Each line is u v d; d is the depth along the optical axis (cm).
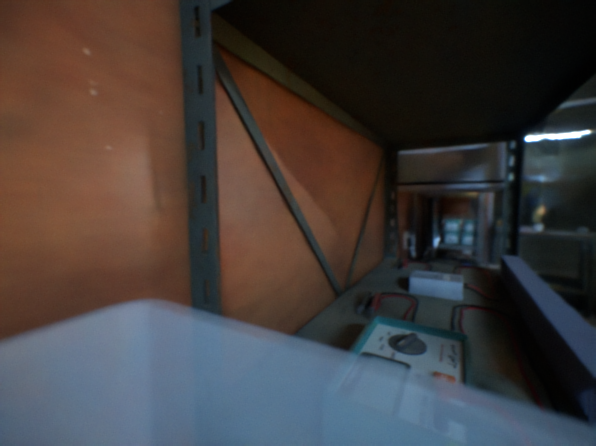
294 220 45.9
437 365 27.7
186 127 26.2
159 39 24.7
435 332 33.6
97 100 20.7
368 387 24.4
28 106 17.6
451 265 89.2
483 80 45.0
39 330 18.3
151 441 25.3
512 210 82.2
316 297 54.0
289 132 43.7
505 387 32.2
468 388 21.6
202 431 28.0
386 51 35.8
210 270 25.8
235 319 34.2
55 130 18.7
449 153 95.0
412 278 62.8
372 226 87.6
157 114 24.7
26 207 17.6
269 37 32.5
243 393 31.1
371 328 34.8
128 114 22.5
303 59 37.7
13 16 17.1
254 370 35.3
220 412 26.5
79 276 20.0
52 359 19.0
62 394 19.5
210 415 27.2
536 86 48.1
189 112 25.8
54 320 18.9
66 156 19.2
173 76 25.9
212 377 26.7
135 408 23.9
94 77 20.5
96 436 21.5
